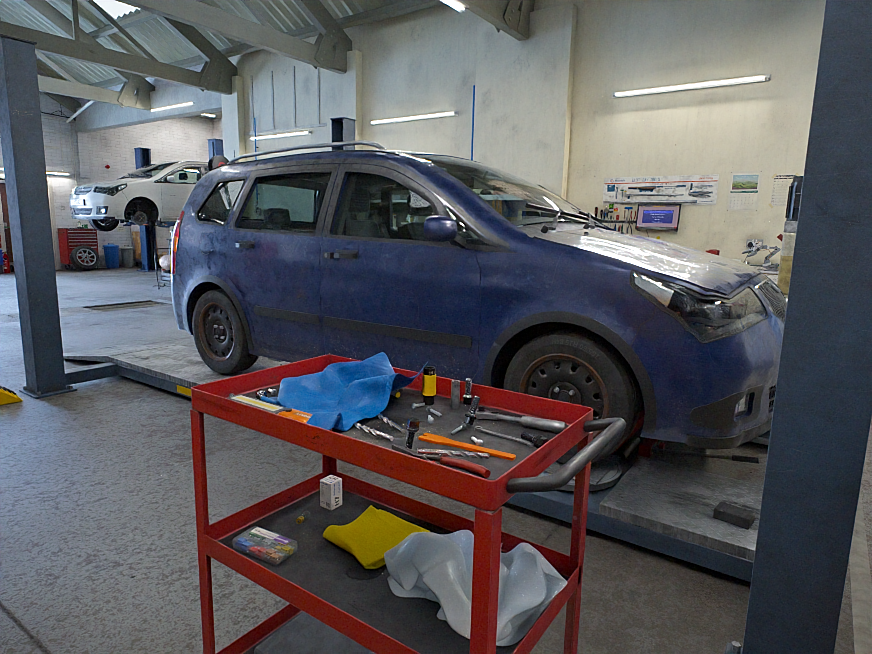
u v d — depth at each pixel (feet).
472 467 3.034
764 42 17.939
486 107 23.333
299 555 4.149
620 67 20.531
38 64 40.831
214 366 12.834
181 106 35.510
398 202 27.018
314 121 29.635
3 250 40.886
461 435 3.588
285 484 8.625
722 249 19.371
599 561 6.793
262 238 11.287
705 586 6.356
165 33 32.642
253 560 4.075
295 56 24.832
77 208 35.865
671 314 7.040
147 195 36.429
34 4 31.619
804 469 4.232
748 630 4.604
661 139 20.044
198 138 52.299
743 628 5.694
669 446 10.468
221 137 52.830
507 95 22.731
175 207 38.104
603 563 6.754
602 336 7.473
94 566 6.489
